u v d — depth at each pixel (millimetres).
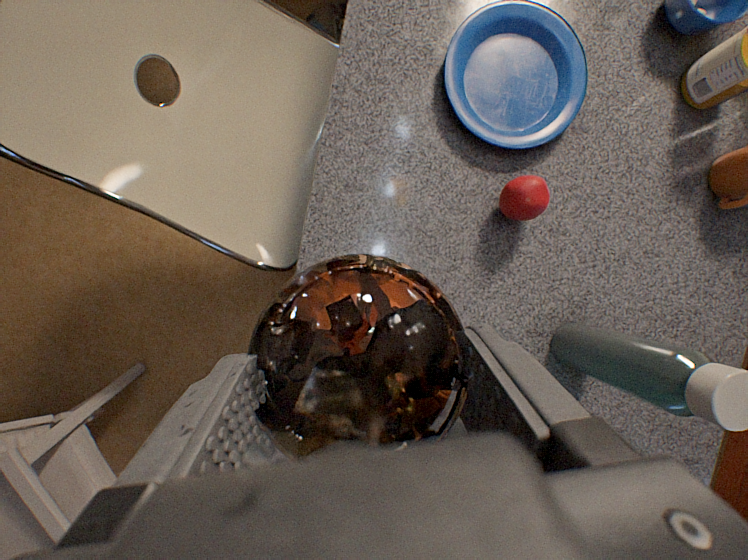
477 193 411
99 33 439
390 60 397
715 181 412
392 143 403
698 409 238
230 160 599
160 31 503
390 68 397
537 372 67
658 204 422
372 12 393
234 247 561
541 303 423
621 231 422
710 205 425
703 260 429
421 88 400
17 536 894
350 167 402
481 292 419
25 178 1230
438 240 412
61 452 907
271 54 569
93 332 1275
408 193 407
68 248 1252
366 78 397
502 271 418
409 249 411
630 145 416
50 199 1239
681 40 411
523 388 63
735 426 227
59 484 900
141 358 1290
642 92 412
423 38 397
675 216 424
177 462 53
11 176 1227
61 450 907
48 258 1251
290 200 596
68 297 1263
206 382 73
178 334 1290
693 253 428
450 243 413
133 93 513
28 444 823
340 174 402
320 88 577
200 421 62
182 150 587
